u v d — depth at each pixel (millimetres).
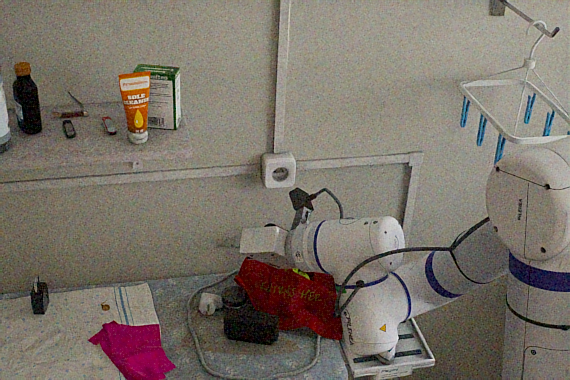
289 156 1774
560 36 1794
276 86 1686
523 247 891
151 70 1475
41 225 1752
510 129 1909
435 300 1405
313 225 1410
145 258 1868
